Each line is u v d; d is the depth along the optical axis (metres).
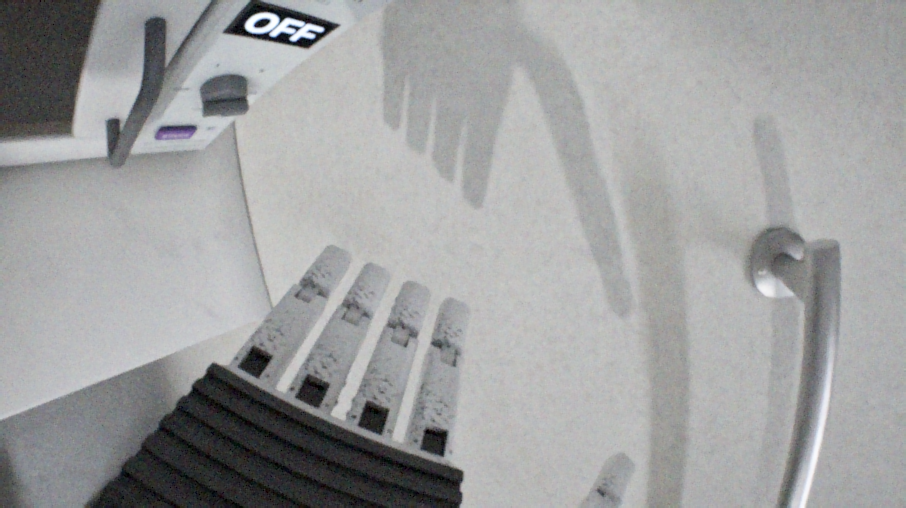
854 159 0.109
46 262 0.166
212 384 0.075
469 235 0.228
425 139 0.231
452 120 0.220
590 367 0.204
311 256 0.306
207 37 0.139
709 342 0.166
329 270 0.151
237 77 0.189
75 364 0.172
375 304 0.149
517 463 0.243
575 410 0.213
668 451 0.185
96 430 0.618
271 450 0.067
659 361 0.182
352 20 0.176
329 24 0.172
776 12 0.115
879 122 0.098
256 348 0.103
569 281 0.203
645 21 0.153
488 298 0.230
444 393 0.122
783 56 0.119
